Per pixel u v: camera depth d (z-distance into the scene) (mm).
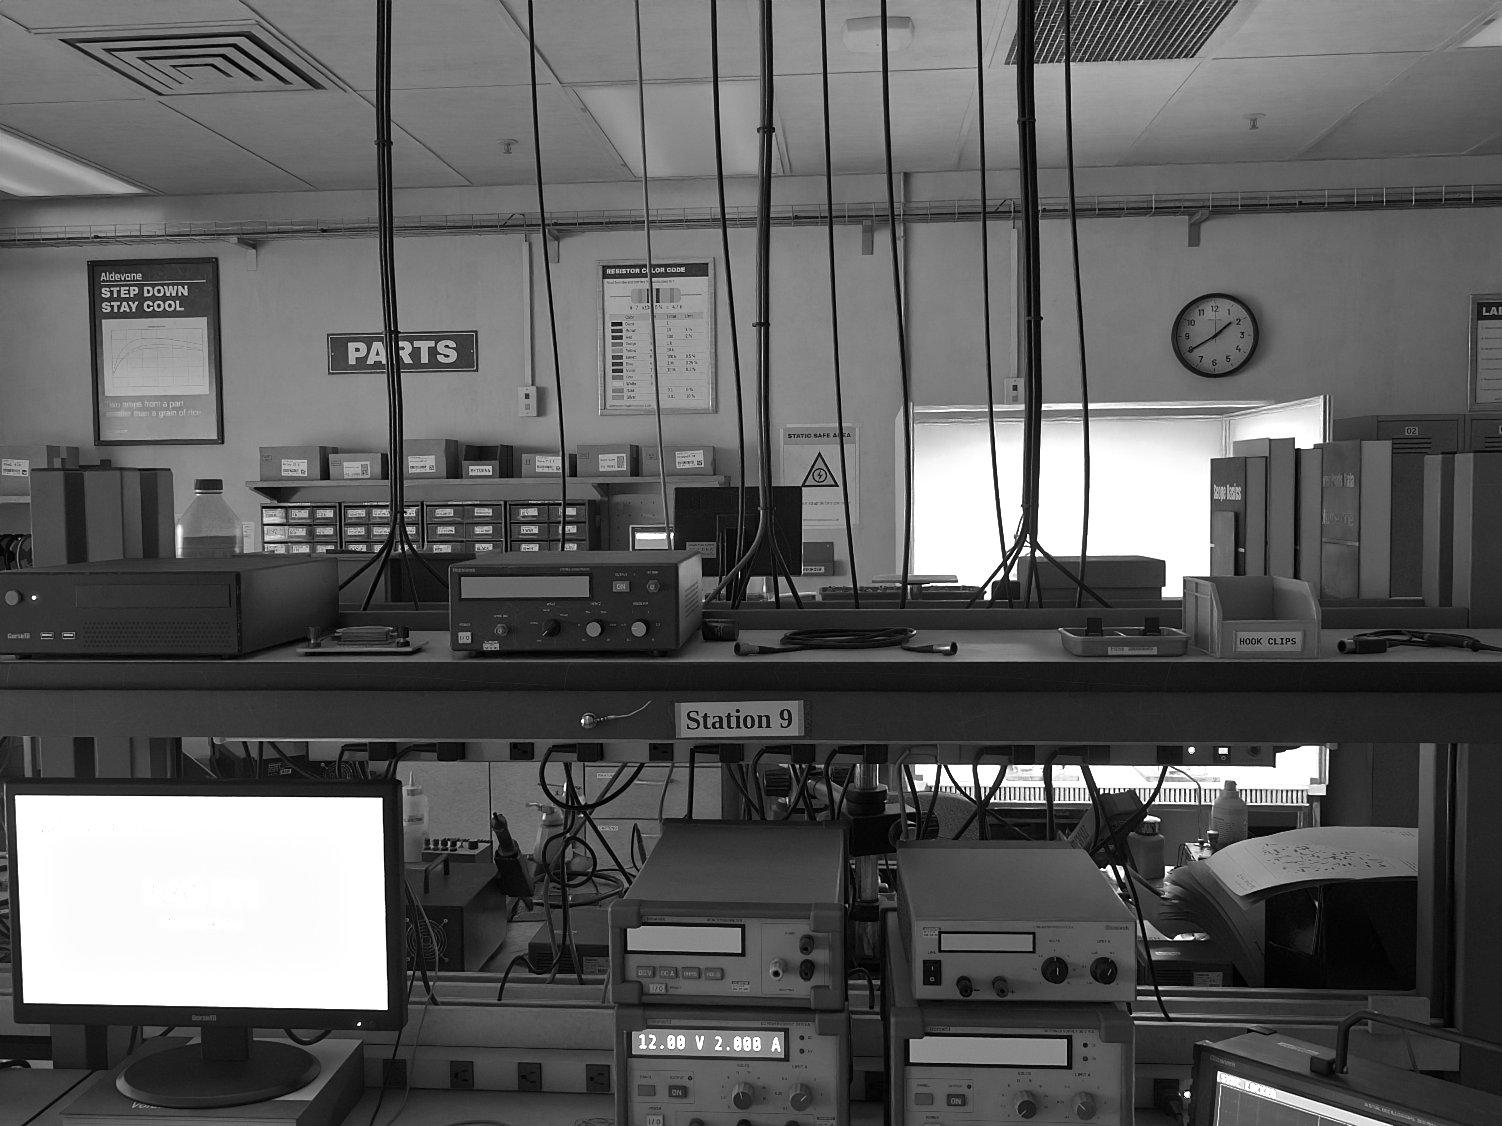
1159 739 1380
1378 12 3357
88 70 3702
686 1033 1285
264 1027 1580
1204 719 1375
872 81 3886
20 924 1595
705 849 1498
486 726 1439
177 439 5310
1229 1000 1774
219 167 4831
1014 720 1391
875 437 5089
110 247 5301
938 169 4982
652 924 1288
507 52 3590
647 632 1421
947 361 5051
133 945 1585
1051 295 5006
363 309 5229
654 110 4149
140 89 3856
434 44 3518
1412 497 4488
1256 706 1370
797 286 5083
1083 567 1775
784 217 4953
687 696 1419
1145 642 1397
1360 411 4935
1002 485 4353
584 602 1429
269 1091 1561
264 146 4543
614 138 4477
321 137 4435
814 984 1277
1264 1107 1268
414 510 5036
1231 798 2573
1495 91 4059
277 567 1542
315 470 5050
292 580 1581
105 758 1789
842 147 4646
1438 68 3824
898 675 1387
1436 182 4869
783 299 5090
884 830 2064
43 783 1585
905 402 1764
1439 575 1717
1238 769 3577
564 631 1432
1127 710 1381
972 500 4365
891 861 2547
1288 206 4781
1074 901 1327
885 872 2503
